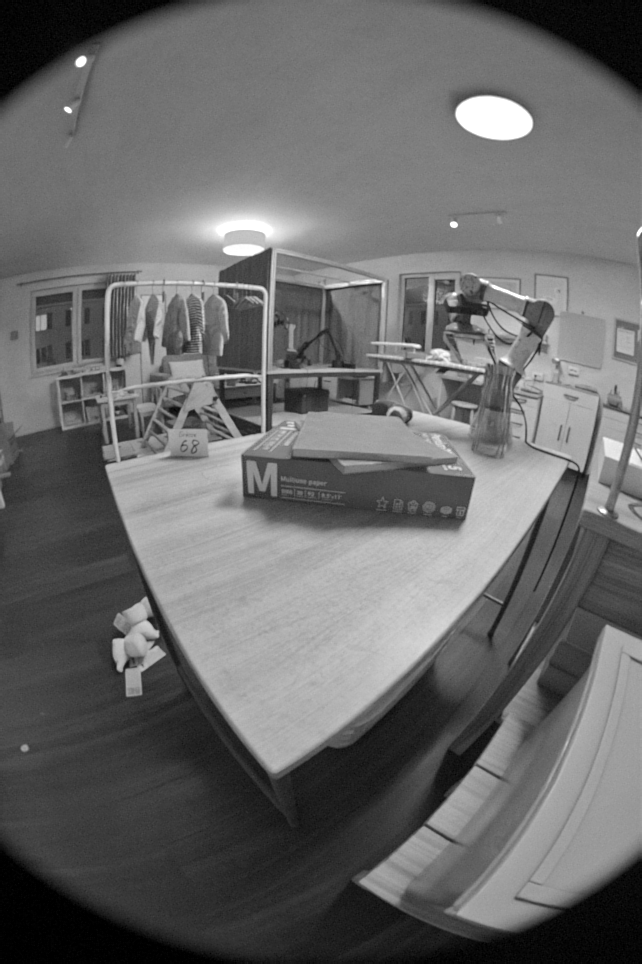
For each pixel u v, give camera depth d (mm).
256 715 156
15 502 1640
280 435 499
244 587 267
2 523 1374
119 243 2749
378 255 4020
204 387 2373
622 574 316
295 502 422
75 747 469
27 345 2997
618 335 2158
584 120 431
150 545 309
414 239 3156
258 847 357
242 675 183
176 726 650
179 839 331
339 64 567
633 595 301
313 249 3924
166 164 1373
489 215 2030
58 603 964
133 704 678
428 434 557
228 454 591
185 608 235
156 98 628
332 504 415
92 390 3887
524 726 359
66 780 357
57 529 1447
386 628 231
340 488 405
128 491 422
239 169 1654
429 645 213
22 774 286
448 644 999
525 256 2659
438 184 1744
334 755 629
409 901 112
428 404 4262
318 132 1216
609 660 220
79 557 1267
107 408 4244
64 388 3648
